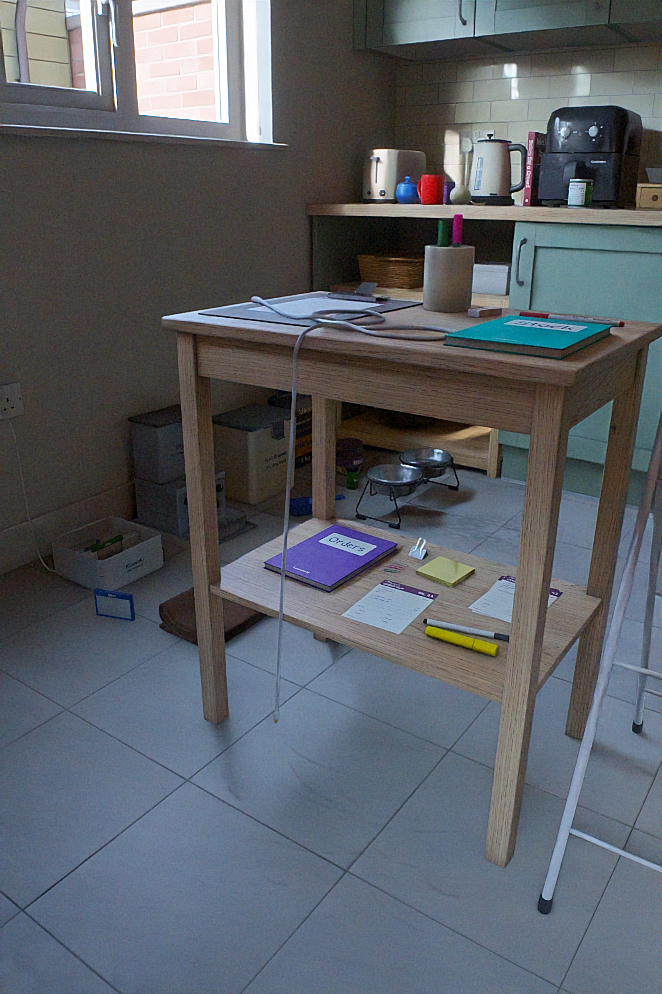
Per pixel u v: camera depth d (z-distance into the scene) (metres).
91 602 1.873
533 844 1.171
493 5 2.412
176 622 1.715
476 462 2.724
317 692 1.539
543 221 2.294
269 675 1.593
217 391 2.558
